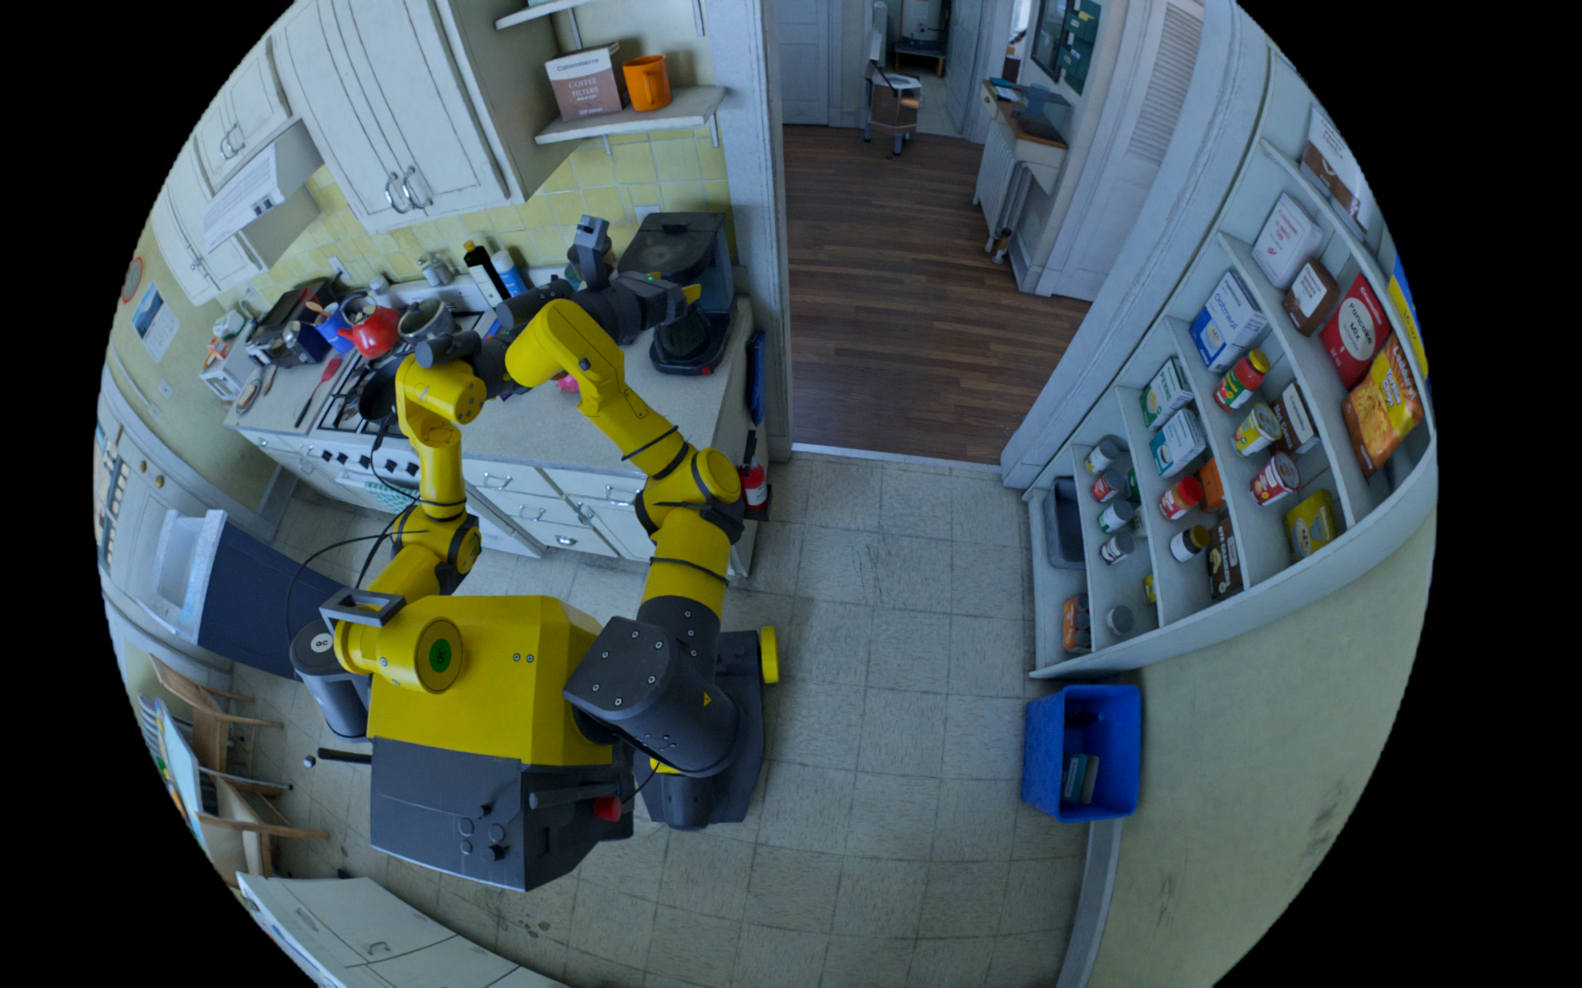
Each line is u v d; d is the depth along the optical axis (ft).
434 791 1.125
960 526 6.256
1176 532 3.299
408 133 2.035
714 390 3.775
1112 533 4.451
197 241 2.403
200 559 3.519
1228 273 2.484
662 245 3.121
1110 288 3.690
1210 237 2.450
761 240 3.737
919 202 10.034
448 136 2.095
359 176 2.268
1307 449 2.158
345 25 1.199
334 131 1.894
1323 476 2.045
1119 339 3.802
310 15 0.933
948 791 4.716
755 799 4.850
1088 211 6.588
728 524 1.884
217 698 4.919
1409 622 0.848
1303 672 2.014
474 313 4.626
